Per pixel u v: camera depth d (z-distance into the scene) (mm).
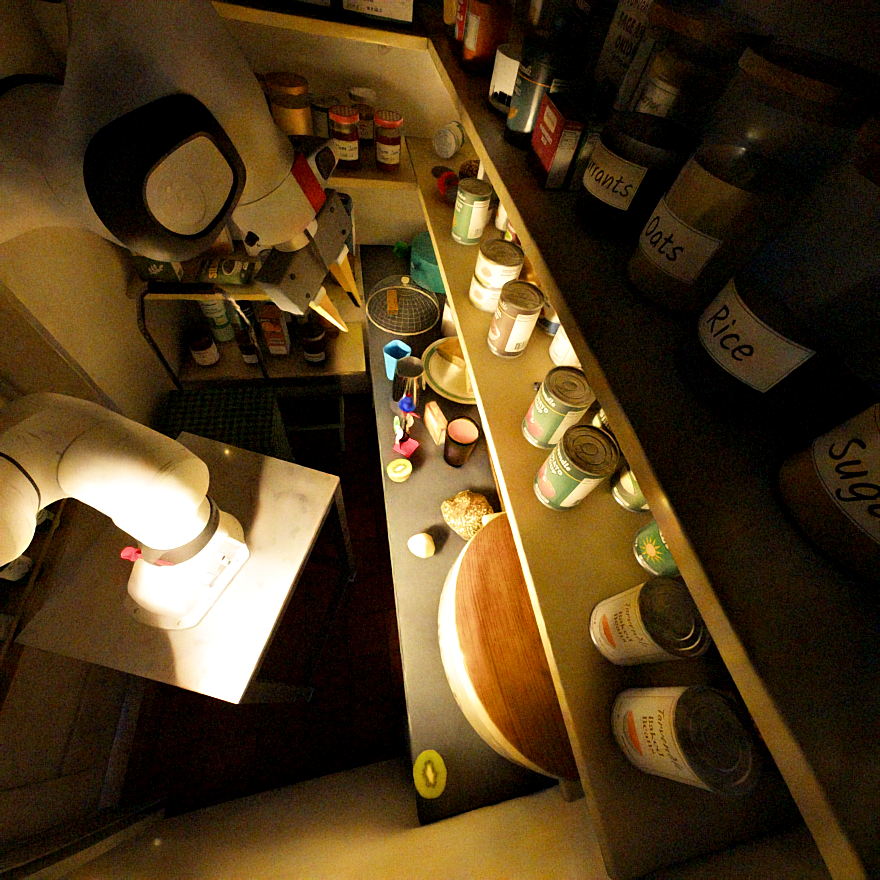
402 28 814
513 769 663
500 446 598
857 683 213
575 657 450
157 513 450
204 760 1249
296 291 432
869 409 233
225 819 969
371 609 1560
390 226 1411
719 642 229
